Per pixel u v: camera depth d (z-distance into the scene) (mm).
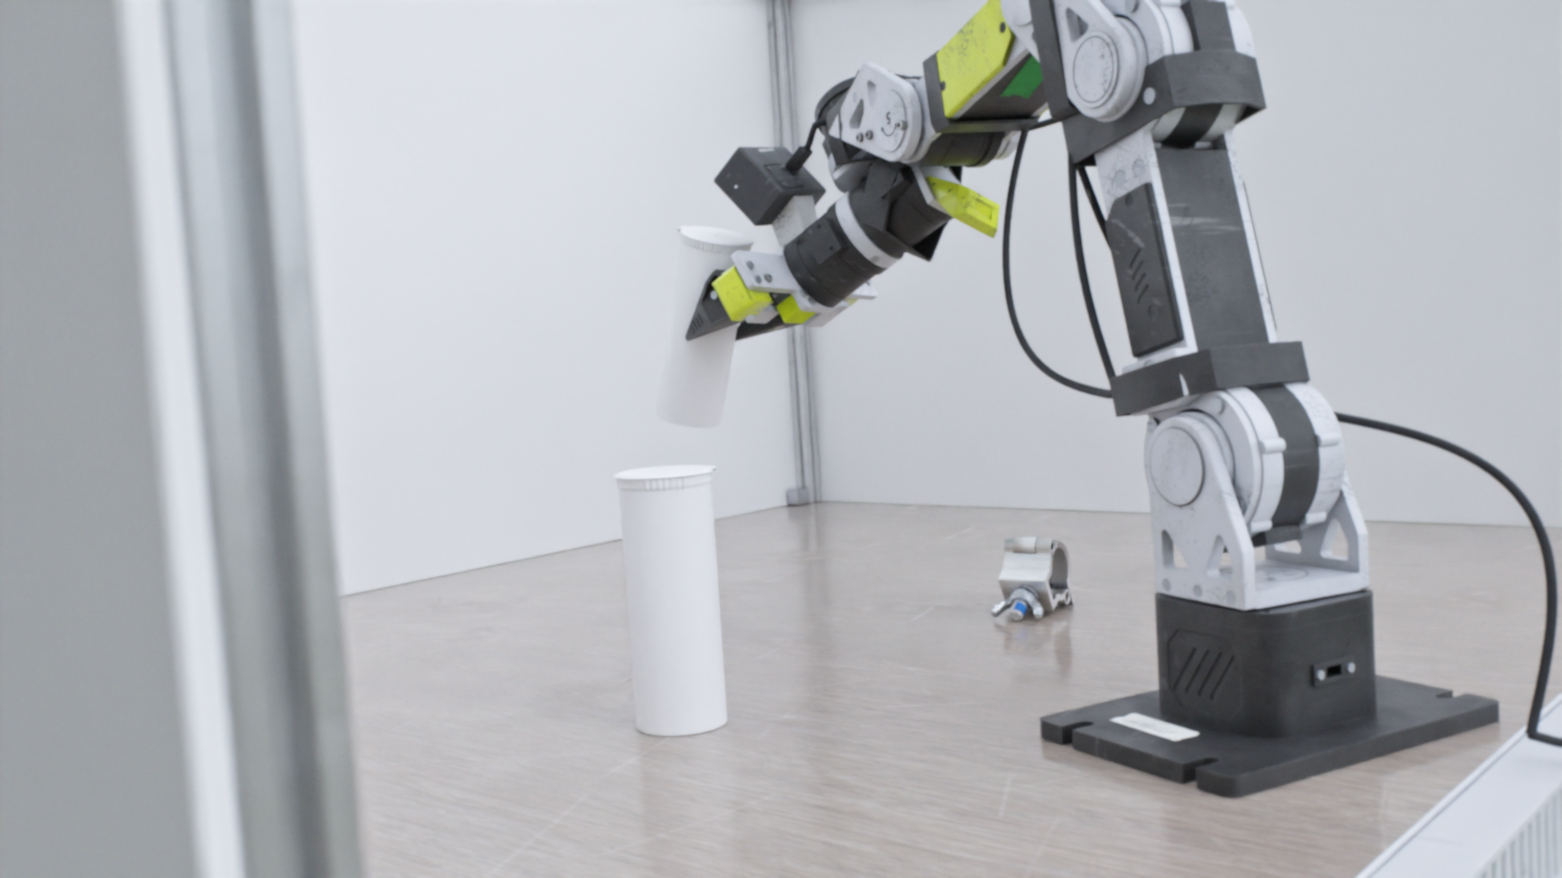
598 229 1514
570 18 1486
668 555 771
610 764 735
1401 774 643
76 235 210
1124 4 724
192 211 203
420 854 622
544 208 1461
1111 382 738
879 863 578
